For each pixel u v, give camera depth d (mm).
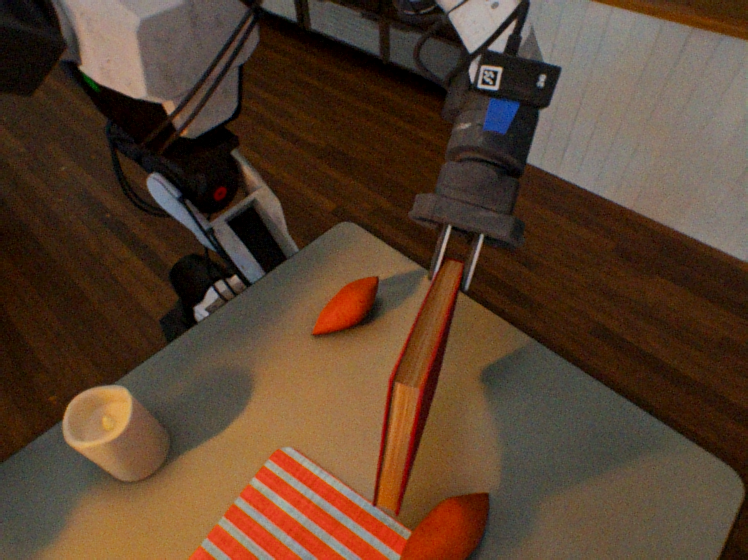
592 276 1793
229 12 659
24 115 2642
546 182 2159
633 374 1525
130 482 628
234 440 661
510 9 483
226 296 1367
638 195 1971
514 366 725
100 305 1762
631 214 2008
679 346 1588
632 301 1713
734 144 1621
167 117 705
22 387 1550
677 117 1694
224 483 624
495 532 579
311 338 767
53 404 1508
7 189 2220
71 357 1619
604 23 1681
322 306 809
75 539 586
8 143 2466
